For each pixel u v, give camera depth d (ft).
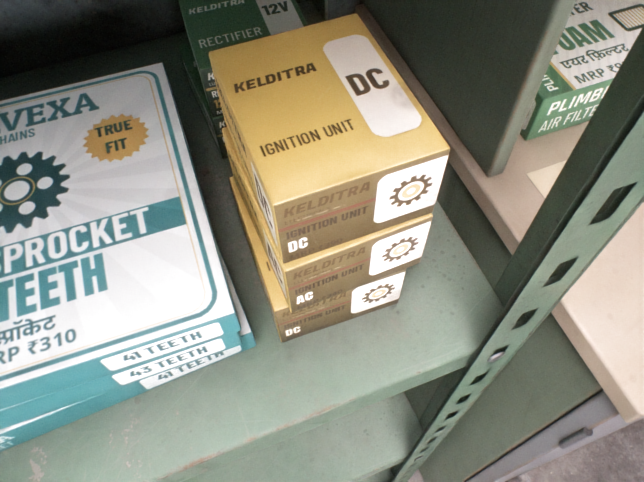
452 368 1.045
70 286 0.842
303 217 0.685
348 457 1.948
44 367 0.772
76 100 1.067
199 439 0.922
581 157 0.706
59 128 1.027
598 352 1.061
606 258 1.174
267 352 1.004
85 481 0.889
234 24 1.114
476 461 2.078
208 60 1.055
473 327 1.023
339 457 1.949
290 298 0.837
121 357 0.804
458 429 2.164
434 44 1.332
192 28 1.110
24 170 0.972
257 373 0.983
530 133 1.337
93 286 0.841
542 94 1.247
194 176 0.958
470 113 1.275
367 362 0.990
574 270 0.765
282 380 0.975
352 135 0.698
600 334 1.080
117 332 0.799
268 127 0.709
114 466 0.901
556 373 1.286
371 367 0.985
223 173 1.238
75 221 0.909
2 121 1.039
